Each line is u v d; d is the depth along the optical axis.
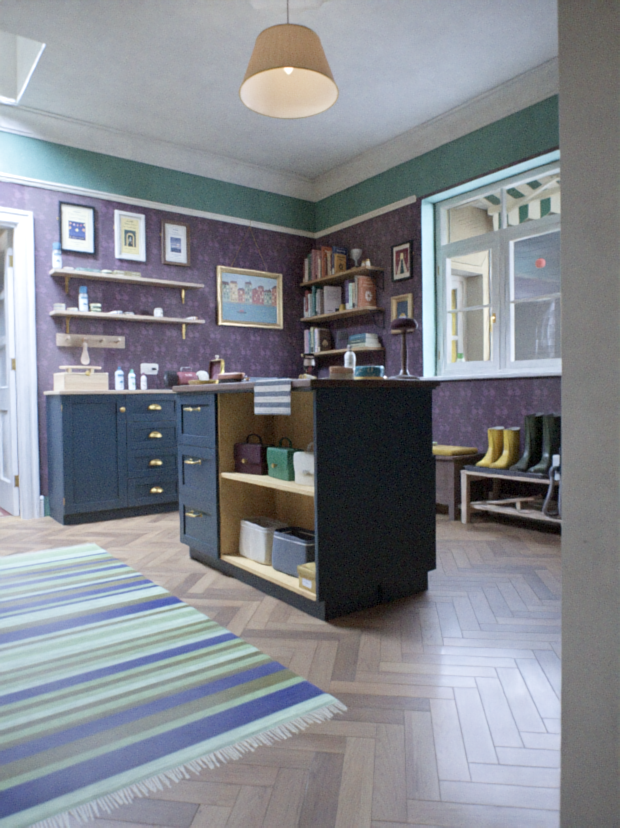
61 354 4.237
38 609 2.308
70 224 4.250
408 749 1.367
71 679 1.723
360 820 1.137
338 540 2.192
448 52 3.403
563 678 0.997
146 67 3.514
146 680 1.714
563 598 0.994
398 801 1.189
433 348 4.613
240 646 1.944
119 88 3.748
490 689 1.641
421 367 4.567
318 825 1.125
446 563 2.887
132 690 1.655
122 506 4.062
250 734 1.433
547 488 3.731
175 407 4.288
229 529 2.754
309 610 2.237
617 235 0.905
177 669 1.782
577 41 0.946
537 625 2.092
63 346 4.244
